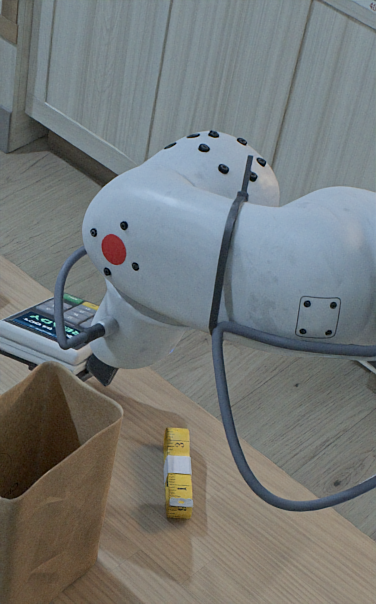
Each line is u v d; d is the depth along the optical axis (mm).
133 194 695
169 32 2497
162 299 701
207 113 2536
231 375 2584
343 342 667
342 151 2329
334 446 2480
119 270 711
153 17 2499
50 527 980
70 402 1006
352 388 2589
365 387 2595
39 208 2886
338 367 2626
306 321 648
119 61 2645
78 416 1007
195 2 2405
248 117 2460
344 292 643
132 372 1260
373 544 1143
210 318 667
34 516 943
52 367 995
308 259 642
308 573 1116
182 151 726
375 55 2162
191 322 698
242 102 2451
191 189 685
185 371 2580
